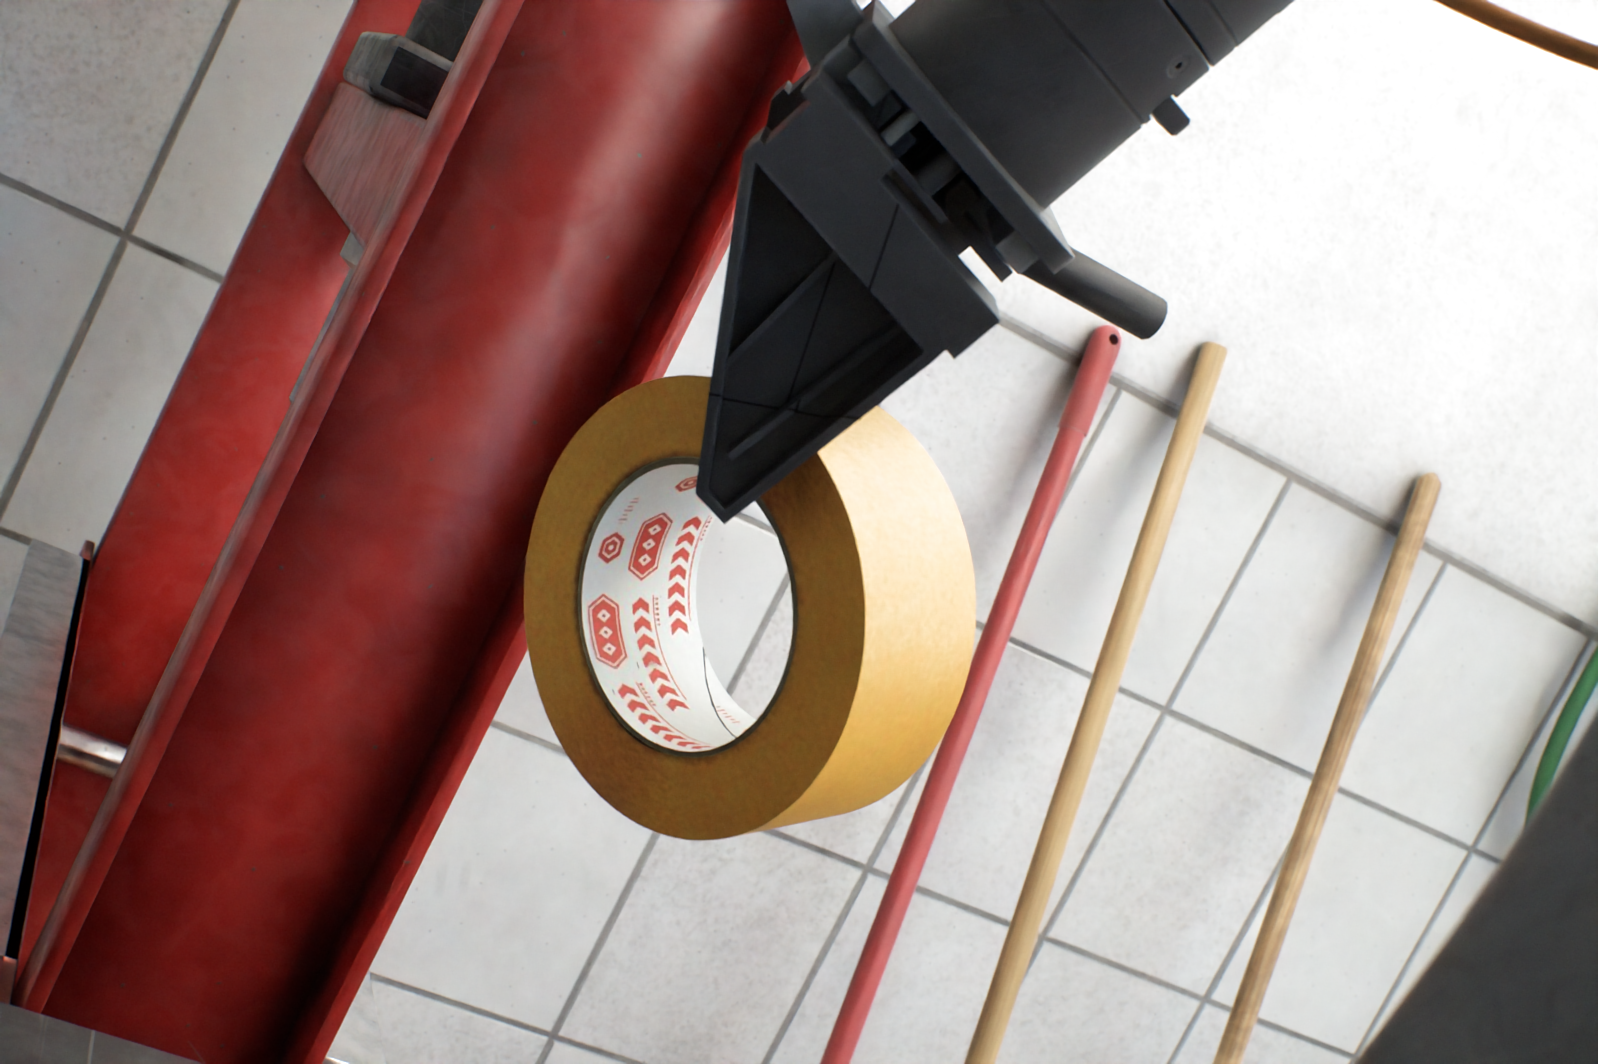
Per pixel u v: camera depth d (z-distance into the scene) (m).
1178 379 1.687
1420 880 1.903
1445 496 1.799
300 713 0.717
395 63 0.878
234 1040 0.742
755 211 0.456
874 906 1.732
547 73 0.684
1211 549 1.738
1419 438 1.774
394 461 0.703
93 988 0.721
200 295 1.433
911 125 0.441
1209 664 1.769
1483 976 0.255
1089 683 1.737
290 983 0.743
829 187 0.431
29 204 1.383
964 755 1.586
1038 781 1.748
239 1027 0.742
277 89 1.412
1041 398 1.652
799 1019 1.740
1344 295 1.714
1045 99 0.456
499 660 0.700
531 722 1.594
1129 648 1.617
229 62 1.397
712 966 1.701
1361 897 1.887
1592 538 1.860
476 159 0.684
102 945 0.718
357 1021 0.809
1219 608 1.758
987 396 1.637
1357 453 1.759
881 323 0.463
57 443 1.430
